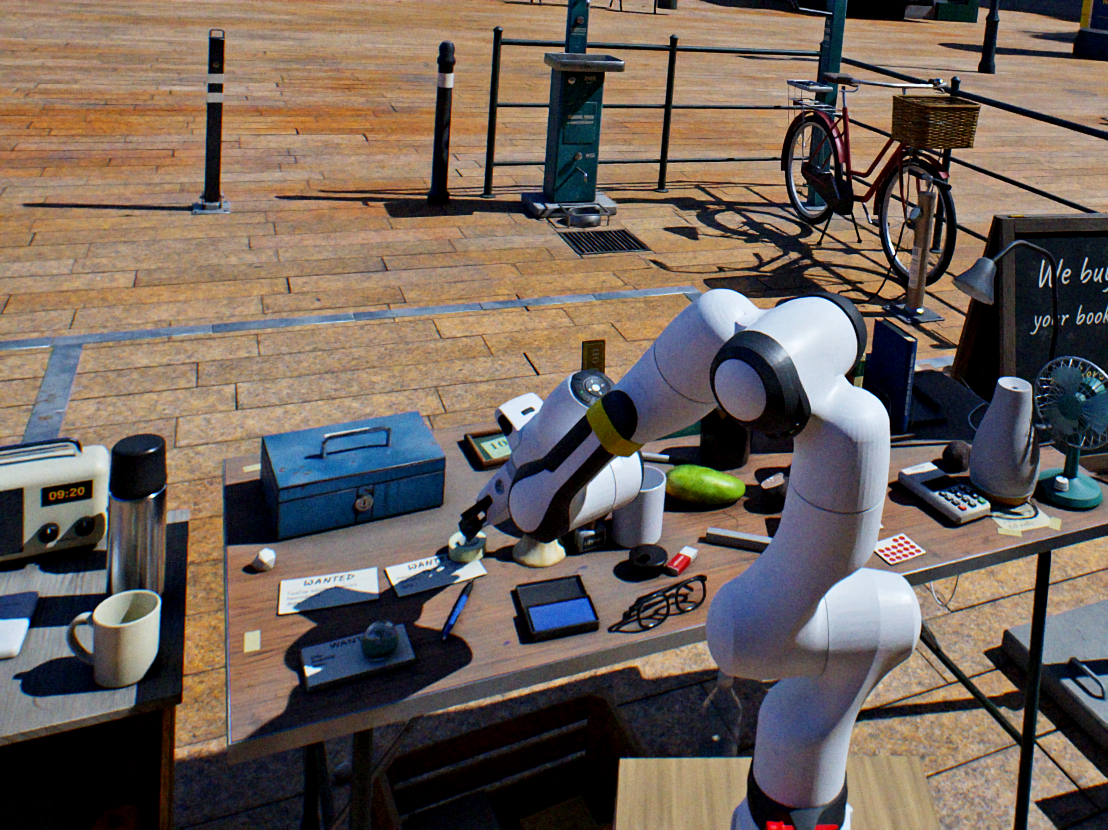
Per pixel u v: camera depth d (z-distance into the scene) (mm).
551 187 6143
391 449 1738
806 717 1221
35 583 1639
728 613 1189
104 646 1433
